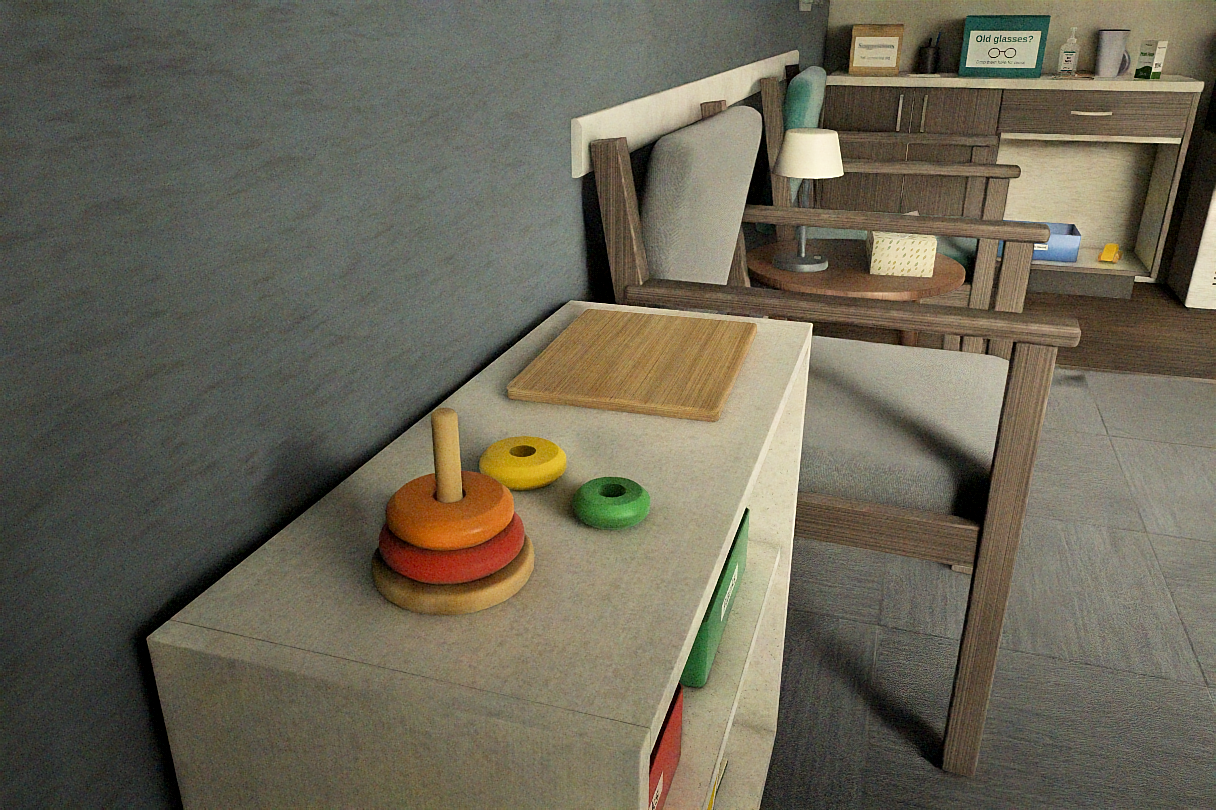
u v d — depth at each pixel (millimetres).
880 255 1889
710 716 906
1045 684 1515
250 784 570
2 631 481
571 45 1130
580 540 650
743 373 945
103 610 542
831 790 1309
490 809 513
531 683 513
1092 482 2154
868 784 1320
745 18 2128
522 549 612
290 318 674
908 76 3419
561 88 1116
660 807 787
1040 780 1328
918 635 1631
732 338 1007
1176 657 1579
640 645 543
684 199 1229
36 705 506
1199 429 2423
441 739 505
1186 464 2239
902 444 1277
